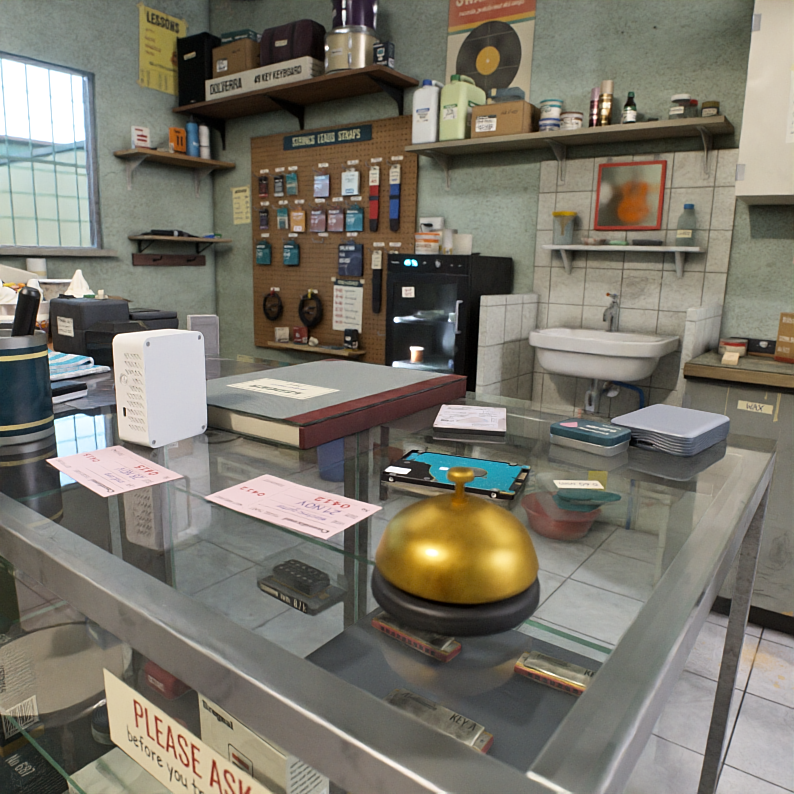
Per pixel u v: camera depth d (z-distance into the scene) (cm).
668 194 232.6
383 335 321.7
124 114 333.4
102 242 336.7
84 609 34.1
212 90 329.8
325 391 66.4
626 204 241.0
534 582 29.9
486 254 282.4
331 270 335.6
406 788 21.2
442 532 28.1
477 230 283.1
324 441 55.8
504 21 259.6
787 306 216.1
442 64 280.0
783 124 182.6
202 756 30.8
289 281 355.6
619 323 251.3
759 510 60.7
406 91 293.3
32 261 295.0
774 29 179.8
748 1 207.6
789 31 177.7
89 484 44.2
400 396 65.3
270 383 70.0
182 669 28.8
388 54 271.7
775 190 186.7
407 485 45.7
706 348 212.4
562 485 40.8
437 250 266.3
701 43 218.3
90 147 324.9
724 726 65.8
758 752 138.7
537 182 262.9
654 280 240.6
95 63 316.5
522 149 263.1
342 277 331.8
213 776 30.5
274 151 346.8
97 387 77.2
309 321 346.3
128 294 351.6
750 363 185.0
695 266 231.1
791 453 173.0
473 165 279.1
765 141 186.1
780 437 174.1
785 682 163.3
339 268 330.0
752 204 215.1
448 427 60.6
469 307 247.6
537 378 276.4
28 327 52.6
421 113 267.4
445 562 27.2
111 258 340.3
